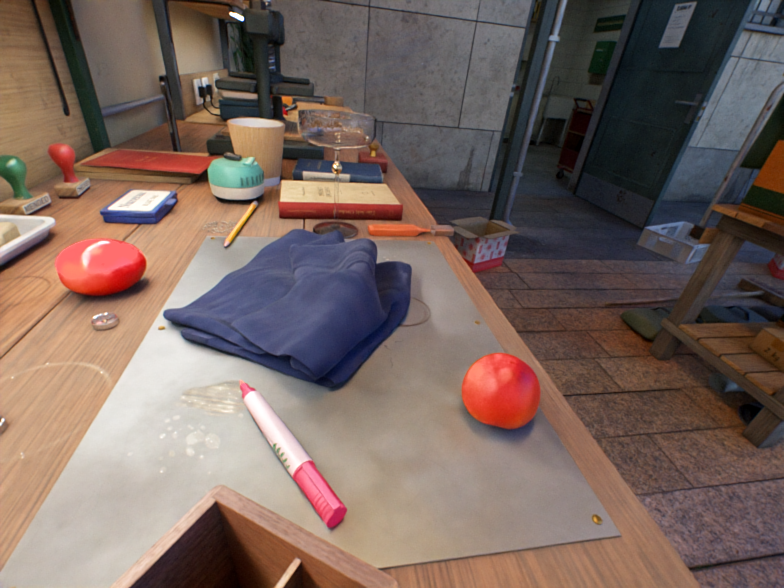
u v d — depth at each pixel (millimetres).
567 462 267
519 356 367
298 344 287
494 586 199
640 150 3518
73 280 353
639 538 228
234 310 369
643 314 2014
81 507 212
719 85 3982
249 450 252
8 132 579
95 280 358
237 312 367
